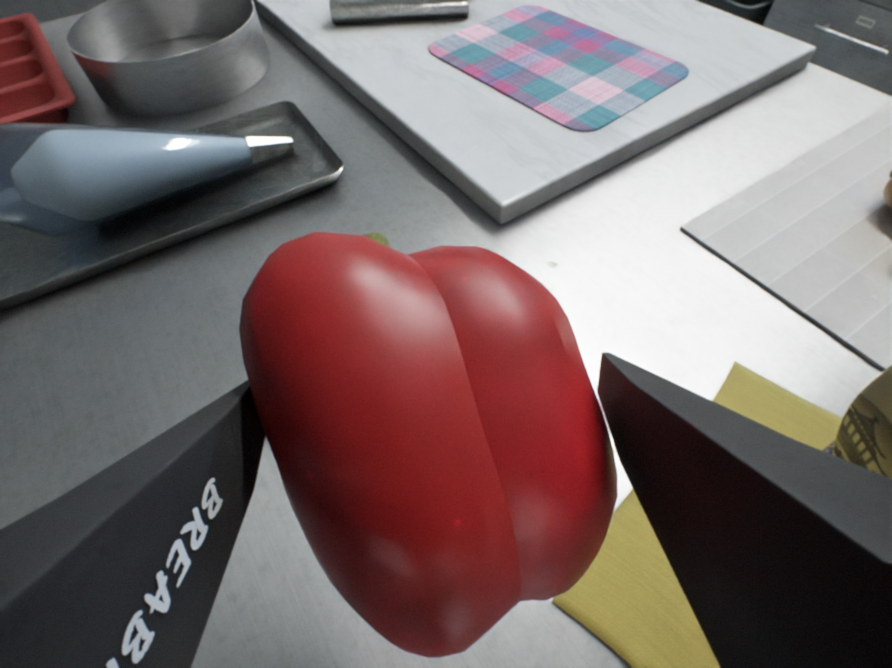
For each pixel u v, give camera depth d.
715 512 0.065
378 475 0.075
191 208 0.377
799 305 0.304
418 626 0.079
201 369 0.291
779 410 0.264
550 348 0.087
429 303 0.086
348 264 0.085
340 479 0.076
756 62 0.451
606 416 0.096
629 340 0.295
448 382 0.081
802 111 0.437
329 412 0.075
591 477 0.083
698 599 0.072
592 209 0.366
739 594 0.062
